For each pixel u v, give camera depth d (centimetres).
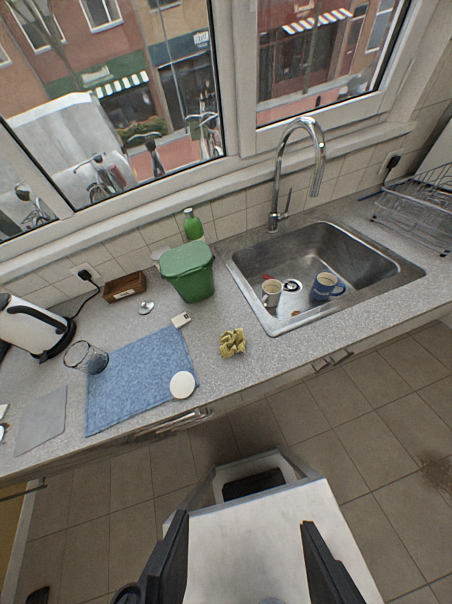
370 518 76.1
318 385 112.8
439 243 51.8
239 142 56.6
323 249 76.5
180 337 51.7
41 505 104.9
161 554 6.7
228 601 32.2
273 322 48.3
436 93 55.6
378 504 78.0
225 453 102.6
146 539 87.5
